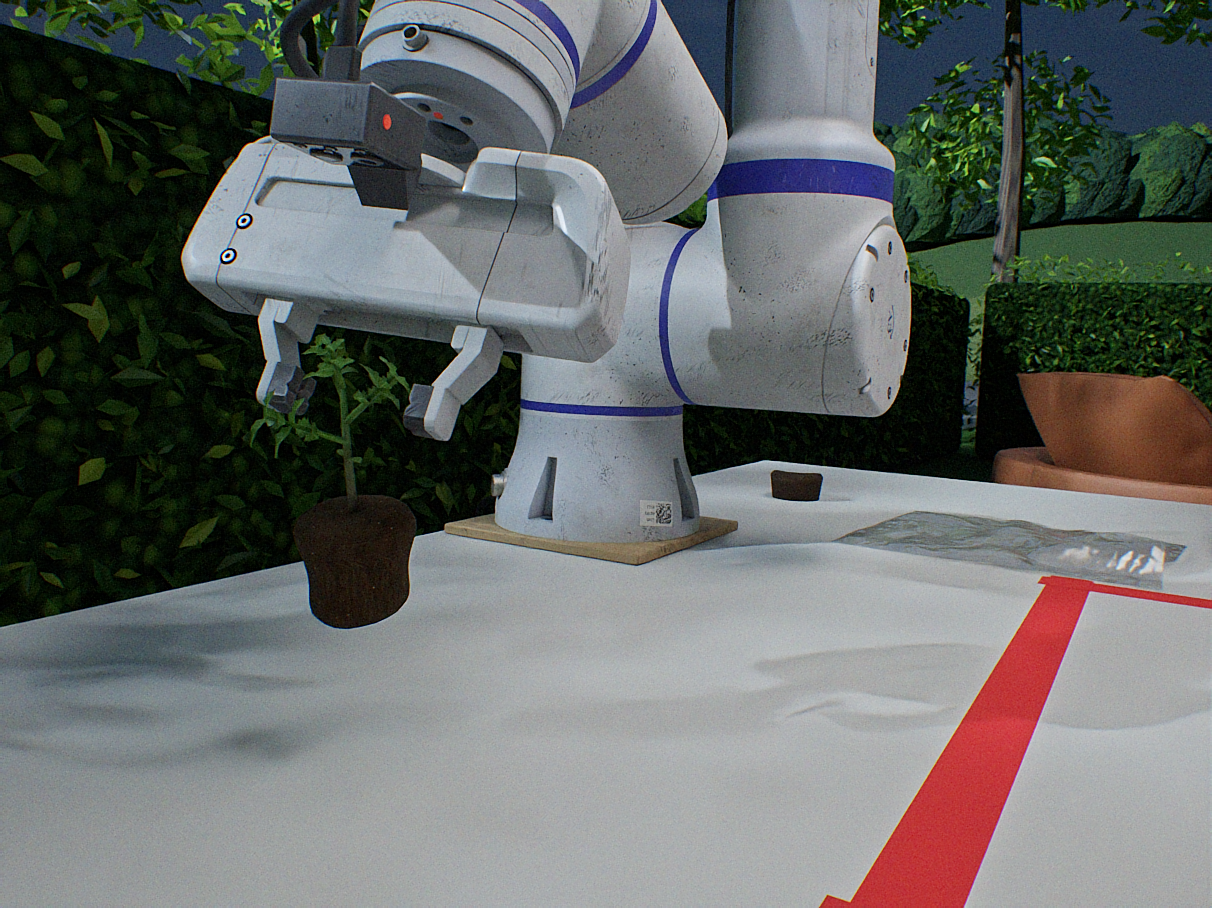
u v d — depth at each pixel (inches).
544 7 16.94
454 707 19.11
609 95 20.27
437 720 18.43
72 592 82.49
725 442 184.94
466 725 18.24
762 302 30.43
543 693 20.07
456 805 15.10
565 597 27.72
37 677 19.84
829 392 30.55
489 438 127.97
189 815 14.47
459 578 29.42
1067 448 91.86
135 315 85.32
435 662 21.72
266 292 16.65
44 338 78.92
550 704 19.47
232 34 105.80
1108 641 25.53
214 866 13.12
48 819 14.19
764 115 30.85
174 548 90.28
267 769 16.09
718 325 31.23
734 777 16.48
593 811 15.08
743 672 21.88
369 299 16.01
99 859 13.18
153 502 85.87
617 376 34.00
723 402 33.43
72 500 81.88
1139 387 81.96
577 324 15.07
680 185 23.05
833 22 30.07
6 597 77.99
